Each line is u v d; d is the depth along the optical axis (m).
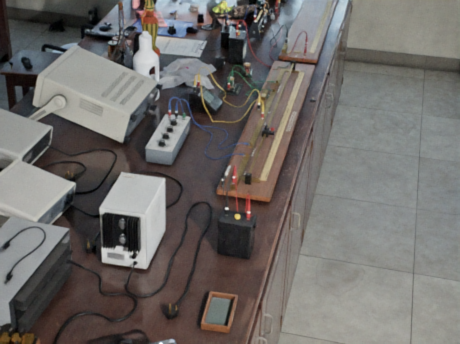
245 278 2.600
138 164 3.183
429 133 5.387
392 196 4.716
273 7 4.643
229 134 3.417
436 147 5.228
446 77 6.150
